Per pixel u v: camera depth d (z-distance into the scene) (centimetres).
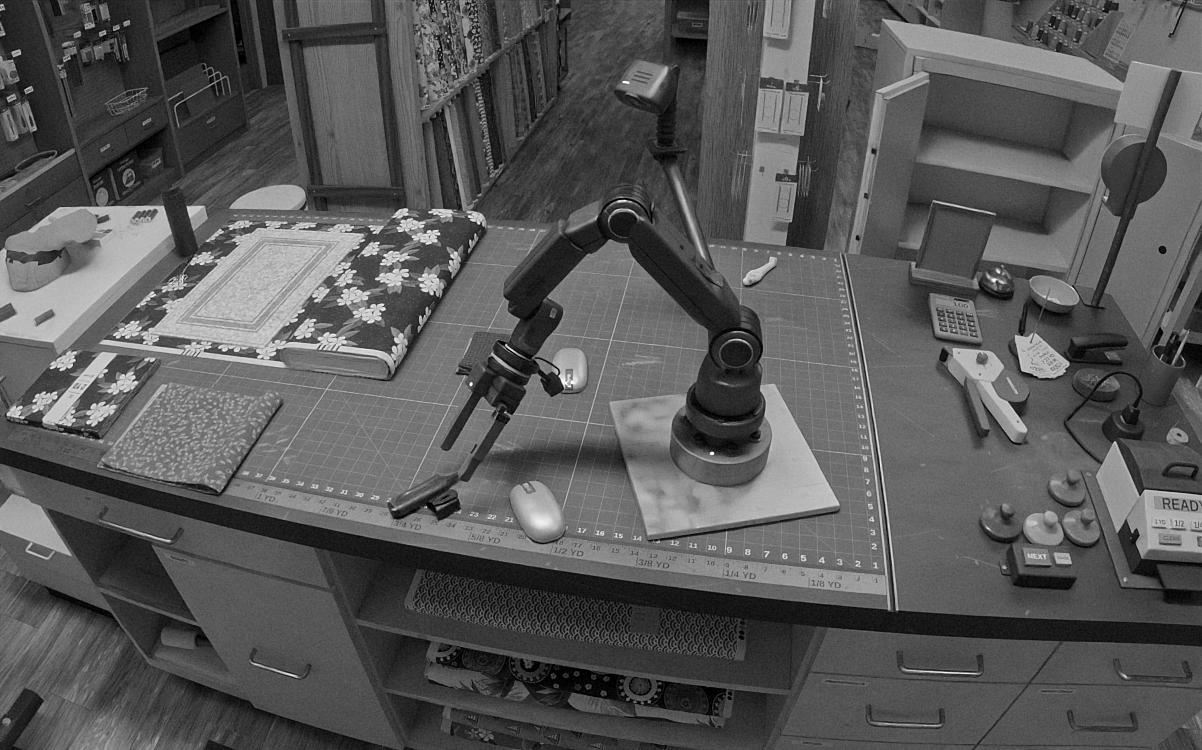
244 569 120.8
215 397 124.7
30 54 314.1
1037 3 525.6
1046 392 125.4
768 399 122.5
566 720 135.6
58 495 122.8
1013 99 261.7
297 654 136.1
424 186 311.3
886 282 154.8
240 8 563.6
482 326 141.7
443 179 346.7
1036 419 119.6
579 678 133.3
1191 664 92.5
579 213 93.2
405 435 118.2
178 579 129.4
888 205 235.0
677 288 93.0
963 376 126.3
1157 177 129.1
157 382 129.1
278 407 123.5
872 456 113.6
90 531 146.1
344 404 124.1
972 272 151.7
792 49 251.6
